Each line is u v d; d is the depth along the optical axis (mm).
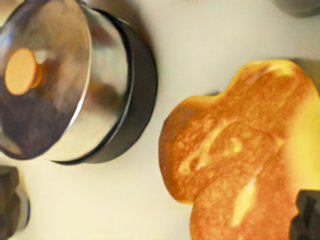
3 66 432
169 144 351
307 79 280
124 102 383
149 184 408
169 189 344
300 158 268
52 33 389
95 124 370
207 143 325
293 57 338
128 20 457
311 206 98
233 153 305
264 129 290
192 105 342
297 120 275
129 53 391
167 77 413
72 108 358
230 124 313
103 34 372
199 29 398
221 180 304
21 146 394
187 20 408
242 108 310
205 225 306
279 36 348
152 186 405
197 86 390
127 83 383
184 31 409
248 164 291
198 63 393
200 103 337
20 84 376
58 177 490
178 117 350
